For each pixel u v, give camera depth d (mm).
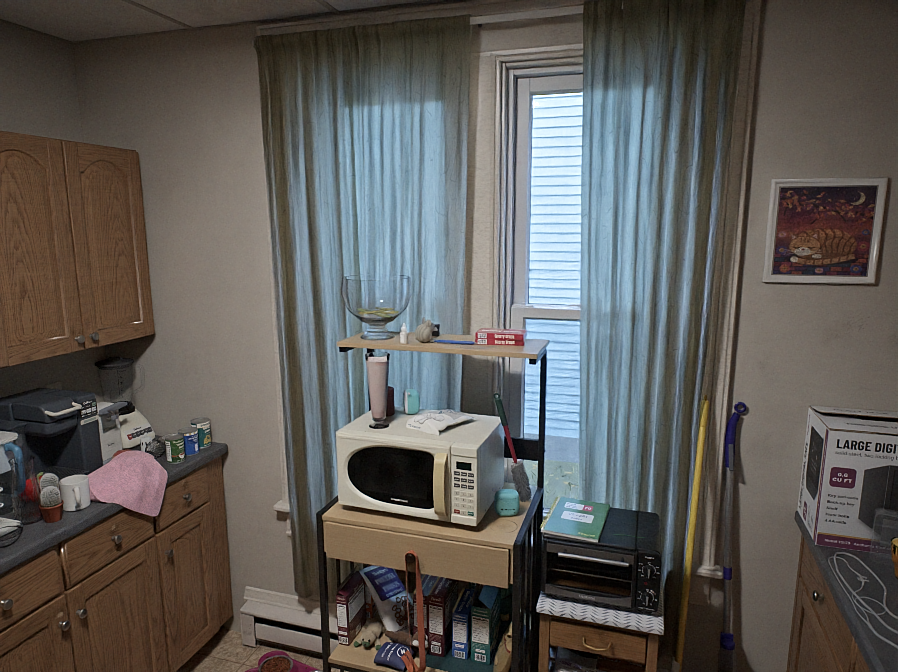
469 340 2004
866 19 1731
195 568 2501
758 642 2125
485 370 2232
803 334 1917
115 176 2388
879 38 1730
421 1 2066
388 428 1912
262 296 2477
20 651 1797
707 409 1971
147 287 2570
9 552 1758
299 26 2201
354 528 1867
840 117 1789
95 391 2734
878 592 1560
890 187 1783
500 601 2057
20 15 2200
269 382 2539
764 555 2068
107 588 2090
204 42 2357
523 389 2284
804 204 1843
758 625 2115
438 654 1991
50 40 2444
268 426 2578
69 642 1951
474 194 2132
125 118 2524
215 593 2629
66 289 2210
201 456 2490
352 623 2063
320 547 1923
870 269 1821
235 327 2541
